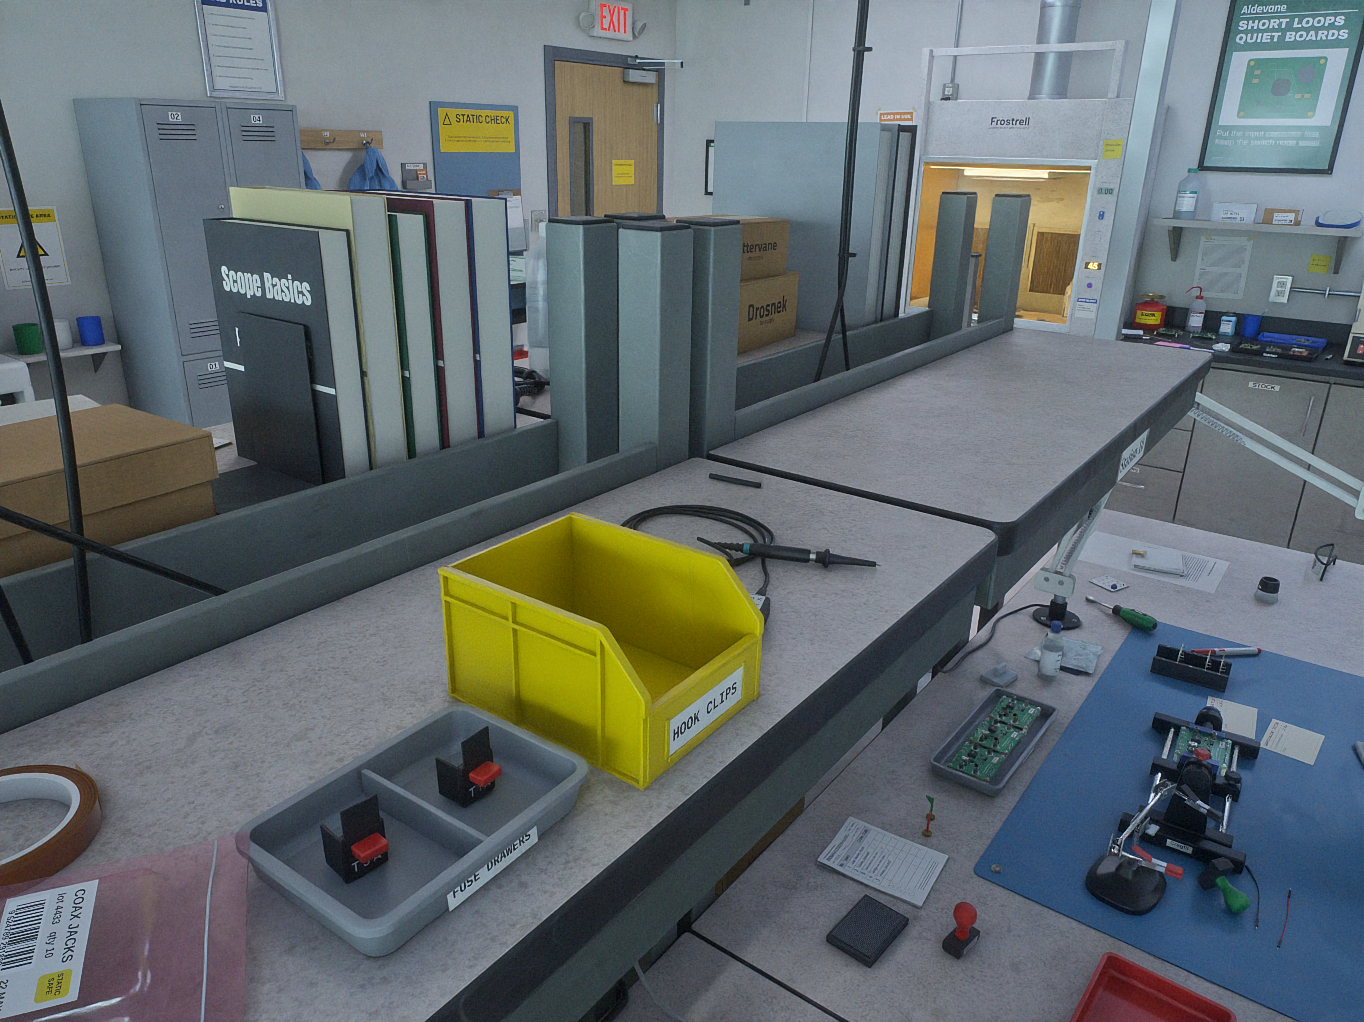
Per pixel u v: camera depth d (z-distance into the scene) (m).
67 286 3.541
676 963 1.094
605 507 0.793
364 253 0.774
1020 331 1.596
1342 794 1.402
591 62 5.382
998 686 1.664
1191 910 1.182
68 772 0.434
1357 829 1.330
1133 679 1.697
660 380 0.860
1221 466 4.149
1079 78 4.645
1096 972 1.063
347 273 0.770
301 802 0.405
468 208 0.835
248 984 0.342
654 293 0.834
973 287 2.583
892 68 5.173
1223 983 1.079
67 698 0.506
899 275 1.609
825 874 1.232
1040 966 1.099
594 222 0.877
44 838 0.393
